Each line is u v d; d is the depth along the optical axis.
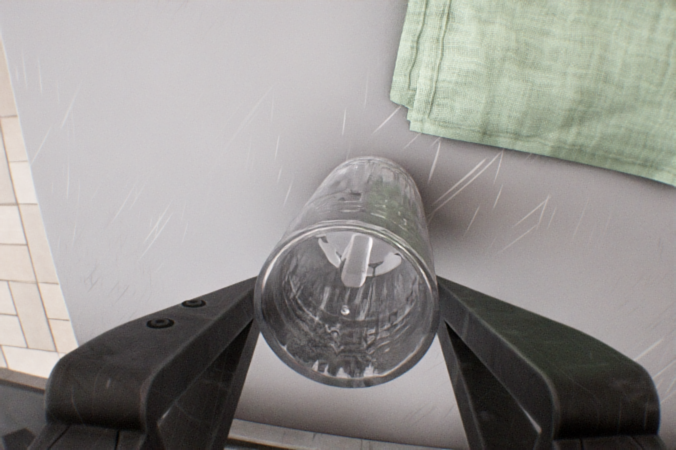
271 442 0.248
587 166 0.193
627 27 0.161
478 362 0.116
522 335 0.088
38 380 0.273
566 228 0.203
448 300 0.123
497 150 0.196
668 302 0.207
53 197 0.234
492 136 0.189
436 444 0.252
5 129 1.104
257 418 0.263
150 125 0.213
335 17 0.187
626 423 0.066
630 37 0.162
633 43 0.163
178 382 0.081
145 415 0.068
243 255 0.229
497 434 0.100
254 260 0.229
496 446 0.097
